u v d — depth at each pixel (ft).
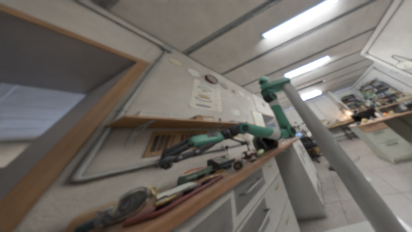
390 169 4.321
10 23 1.664
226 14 3.678
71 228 0.911
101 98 1.857
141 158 1.852
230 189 1.096
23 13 1.690
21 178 1.097
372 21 5.745
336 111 15.781
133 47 2.895
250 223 1.064
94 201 1.325
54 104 5.125
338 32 5.811
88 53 2.291
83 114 1.675
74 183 1.289
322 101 17.404
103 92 2.121
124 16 3.060
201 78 4.619
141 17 3.174
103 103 1.840
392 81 10.101
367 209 1.339
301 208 3.264
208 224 0.801
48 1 2.029
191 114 3.179
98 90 2.650
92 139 1.564
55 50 2.101
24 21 1.682
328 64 8.665
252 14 3.932
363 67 11.210
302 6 4.103
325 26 5.227
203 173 1.799
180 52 4.456
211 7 3.398
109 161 1.575
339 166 1.642
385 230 1.207
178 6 3.172
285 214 1.560
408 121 5.857
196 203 0.783
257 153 2.255
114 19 2.908
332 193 3.902
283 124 2.315
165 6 3.099
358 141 10.327
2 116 4.961
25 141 7.062
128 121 1.734
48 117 5.775
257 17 4.029
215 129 3.612
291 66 7.538
